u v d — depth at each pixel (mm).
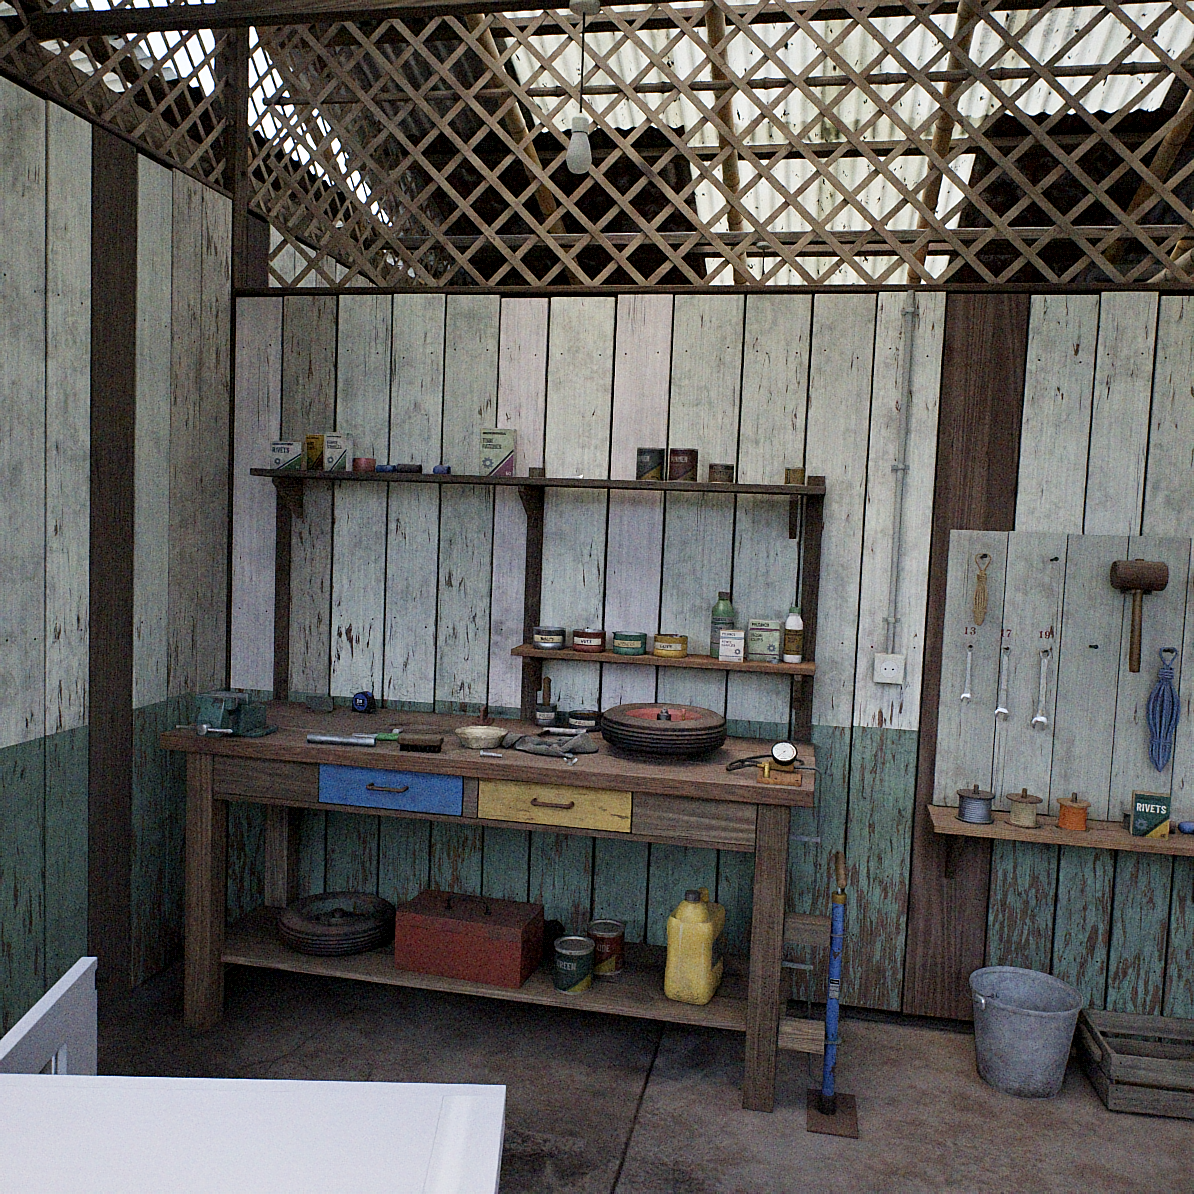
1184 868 3030
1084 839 2856
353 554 3480
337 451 3303
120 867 3087
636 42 3212
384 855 3526
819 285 3129
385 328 3408
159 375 3143
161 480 3180
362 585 3480
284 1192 796
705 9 3173
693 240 3223
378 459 3441
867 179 3111
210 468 3432
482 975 2962
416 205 3391
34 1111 888
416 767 2818
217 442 3464
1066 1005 2957
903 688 3155
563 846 3399
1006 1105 2808
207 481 3419
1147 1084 2861
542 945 3118
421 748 2884
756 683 3242
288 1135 868
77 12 2586
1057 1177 2500
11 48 2559
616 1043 3059
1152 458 2979
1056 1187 2461
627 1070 2910
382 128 4994
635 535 3288
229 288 3485
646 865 3348
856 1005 3243
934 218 3074
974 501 3082
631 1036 3104
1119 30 3997
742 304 3178
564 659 3359
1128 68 2964
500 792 2819
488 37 4169
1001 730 3085
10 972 2675
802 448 3169
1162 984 3064
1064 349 3007
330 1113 902
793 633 3124
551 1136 2584
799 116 4640
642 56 4368
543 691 3291
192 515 3348
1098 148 4559
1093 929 3090
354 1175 819
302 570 3520
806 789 2618
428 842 3493
